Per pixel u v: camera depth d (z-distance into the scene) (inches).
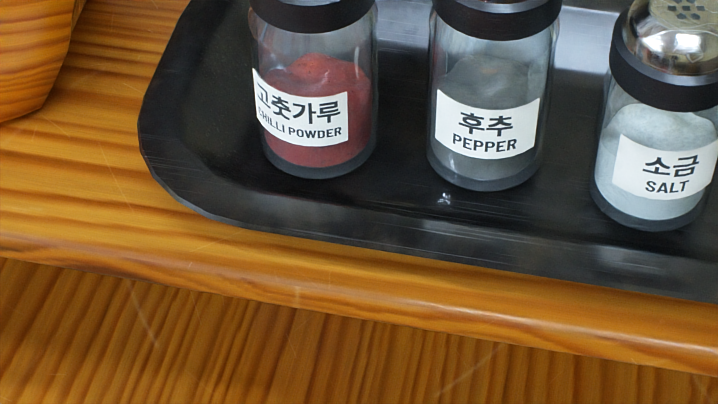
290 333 26.36
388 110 19.03
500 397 25.38
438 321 17.11
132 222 17.90
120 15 20.54
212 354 26.05
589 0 19.38
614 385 25.53
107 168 18.52
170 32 20.28
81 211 18.03
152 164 17.39
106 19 20.49
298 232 16.66
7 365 25.90
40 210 18.05
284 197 17.06
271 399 25.39
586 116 18.93
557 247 16.47
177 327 26.47
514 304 17.00
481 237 16.58
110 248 17.63
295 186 18.10
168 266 17.51
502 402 25.31
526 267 16.28
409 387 25.54
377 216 16.81
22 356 26.03
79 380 25.68
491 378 25.66
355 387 25.55
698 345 16.58
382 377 25.69
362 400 25.37
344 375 25.73
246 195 17.04
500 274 17.30
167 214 17.99
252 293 17.50
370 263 17.43
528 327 16.86
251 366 25.87
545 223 17.68
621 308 16.94
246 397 25.42
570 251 16.43
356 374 25.74
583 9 19.35
